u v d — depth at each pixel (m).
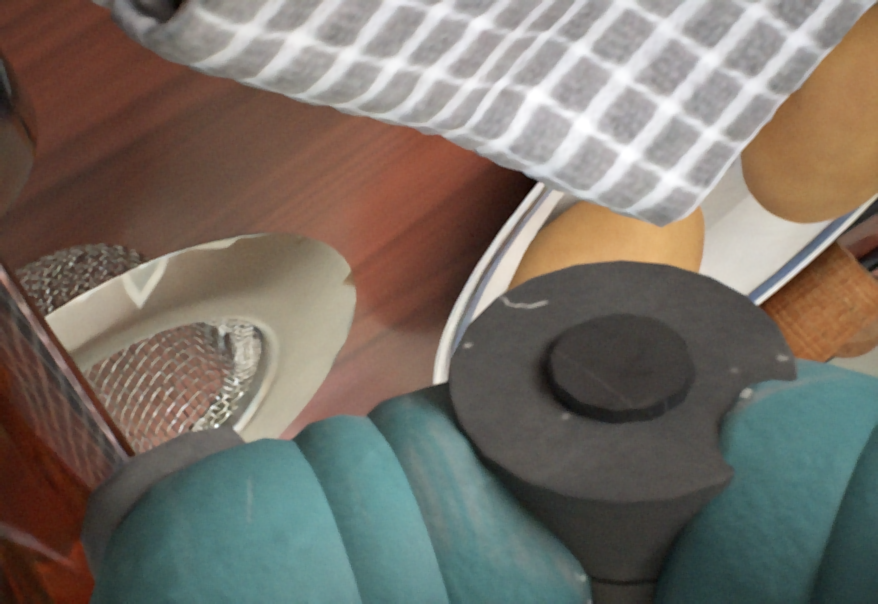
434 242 0.491
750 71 0.334
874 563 0.060
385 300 0.500
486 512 0.063
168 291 0.350
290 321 0.388
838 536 0.061
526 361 0.066
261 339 0.396
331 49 0.272
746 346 0.066
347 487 0.063
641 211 0.350
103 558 0.066
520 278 0.497
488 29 0.293
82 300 0.337
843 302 0.671
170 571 0.062
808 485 0.061
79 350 0.346
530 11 0.297
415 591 0.062
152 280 0.345
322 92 0.281
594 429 0.064
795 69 0.339
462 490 0.063
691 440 0.063
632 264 0.070
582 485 0.062
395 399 0.068
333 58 0.274
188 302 0.356
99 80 0.351
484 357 0.067
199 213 0.409
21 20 0.325
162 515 0.064
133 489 0.067
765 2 0.326
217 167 0.399
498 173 0.482
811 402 0.063
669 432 0.063
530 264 0.495
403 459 0.064
